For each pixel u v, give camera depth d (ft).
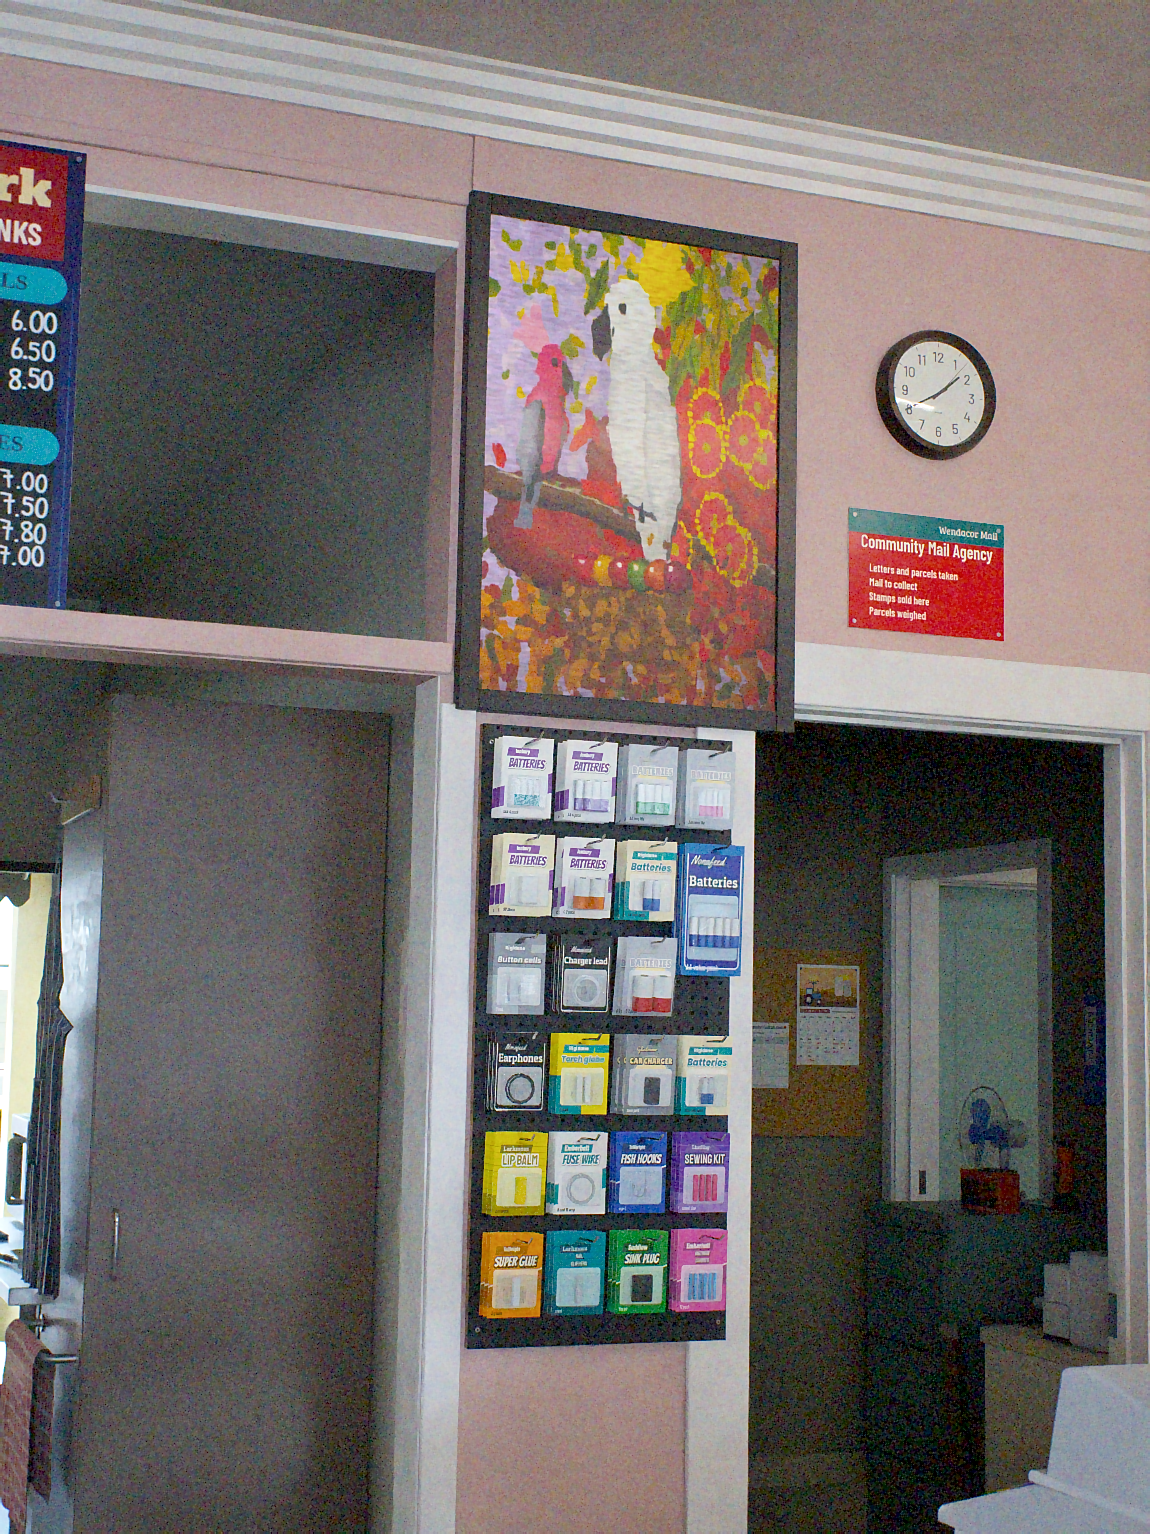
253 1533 14.062
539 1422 11.354
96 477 21.087
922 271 12.930
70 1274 14.447
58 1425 14.537
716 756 11.838
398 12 11.213
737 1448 11.684
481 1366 11.272
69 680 27.175
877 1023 24.506
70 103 11.166
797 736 24.509
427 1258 11.184
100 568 25.403
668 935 11.829
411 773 14.467
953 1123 25.033
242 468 20.186
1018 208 13.095
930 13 11.103
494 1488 11.231
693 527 12.126
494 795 11.503
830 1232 24.030
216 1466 14.021
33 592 10.814
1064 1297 14.125
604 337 12.047
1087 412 13.256
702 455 12.192
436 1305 11.172
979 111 12.275
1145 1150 12.874
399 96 11.707
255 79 11.469
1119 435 13.325
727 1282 11.761
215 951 14.358
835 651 12.396
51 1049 14.517
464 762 11.527
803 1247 23.894
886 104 12.207
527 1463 11.309
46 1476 14.013
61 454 10.934
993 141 12.684
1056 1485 5.425
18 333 10.918
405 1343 11.391
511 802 11.404
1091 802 20.926
